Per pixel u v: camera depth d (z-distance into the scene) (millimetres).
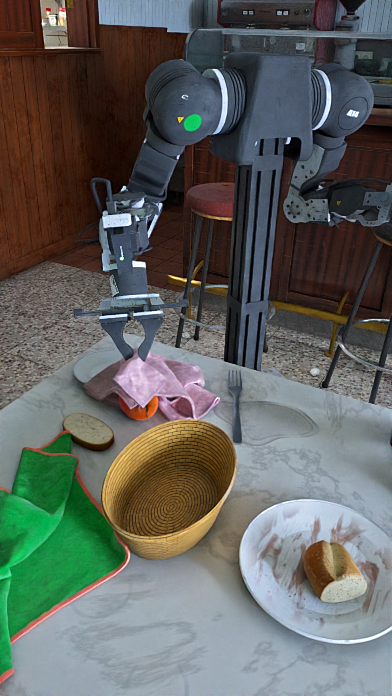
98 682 511
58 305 2919
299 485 743
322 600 574
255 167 956
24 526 626
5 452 785
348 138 2238
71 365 995
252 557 619
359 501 721
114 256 843
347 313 2567
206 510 693
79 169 3557
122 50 3639
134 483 717
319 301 2607
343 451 807
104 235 812
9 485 729
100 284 3177
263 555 628
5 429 830
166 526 669
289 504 688
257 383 960
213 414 878
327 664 532
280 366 2439
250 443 817
